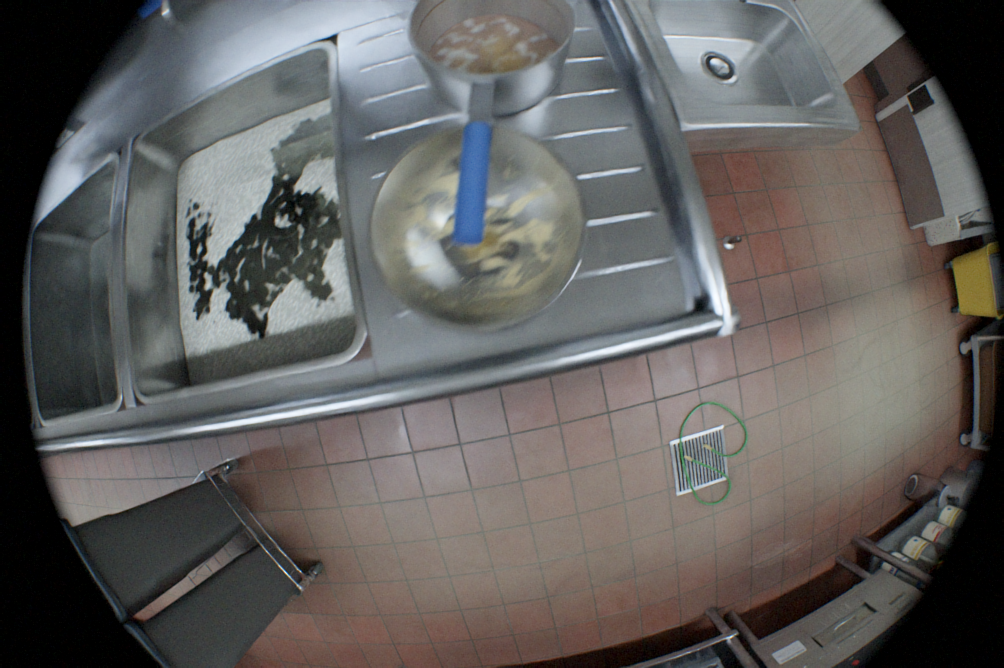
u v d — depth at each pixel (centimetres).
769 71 66.4
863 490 133.0
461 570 132.9
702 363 135.2
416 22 40.5
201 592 77.0
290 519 133.4
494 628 131.9
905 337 135.3
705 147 61.7
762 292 136.0
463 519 133.6
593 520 133.5
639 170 47.4
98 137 48.1
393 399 42.9
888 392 134.5
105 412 46.4
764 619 131.2
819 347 135.3
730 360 135.2
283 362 59.6
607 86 47.9
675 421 134.6
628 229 47.2
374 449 134.4
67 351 59.4
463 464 134.2
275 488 133.8
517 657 131.4
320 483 134.0
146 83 47.4
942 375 134.5
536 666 131.1
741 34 64.9
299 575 120.1
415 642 131.6
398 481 134.0
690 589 132.2
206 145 60.8
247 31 48.4
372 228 39.2
